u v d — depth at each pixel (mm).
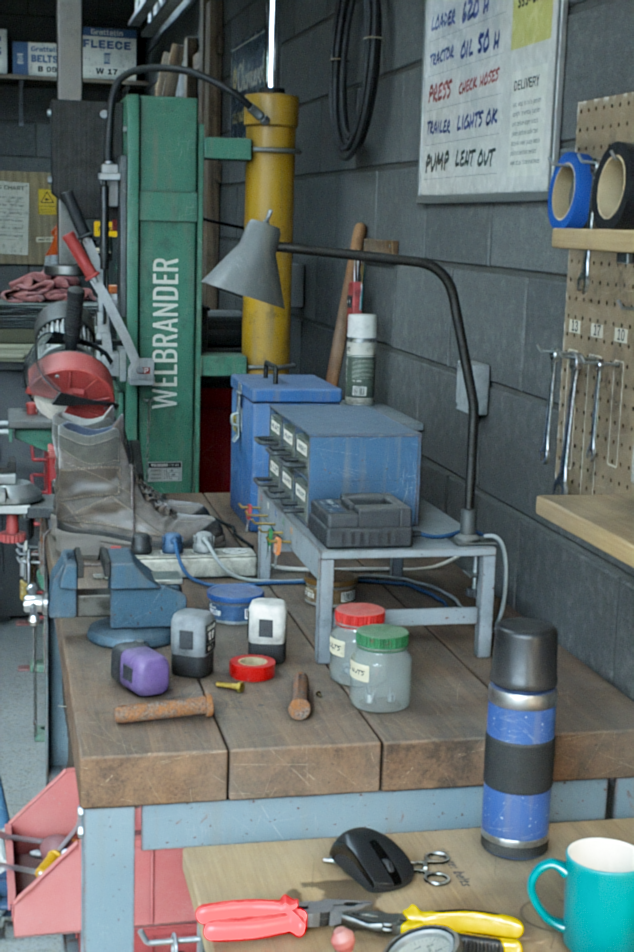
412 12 2947
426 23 2816
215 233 5561
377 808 1741
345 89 3388
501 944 1364
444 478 2767
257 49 4688
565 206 2066
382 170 3203
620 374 1917
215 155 3362
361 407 2418
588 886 1359
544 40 2214
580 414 2051
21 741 4022
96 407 2766
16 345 4891
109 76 8083
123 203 3346
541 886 1527
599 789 1803
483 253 2530
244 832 1709
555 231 1547
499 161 2418
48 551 2714
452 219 2704
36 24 8208
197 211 3396
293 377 3009
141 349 3433
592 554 2088
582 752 1776
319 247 1930
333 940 1227
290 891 1497
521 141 2315
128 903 1687
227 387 4209
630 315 1885
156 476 3498
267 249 1896
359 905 1437
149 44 8082
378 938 1405
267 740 1709
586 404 2029
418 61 2920
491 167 2457
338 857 1550
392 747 1719
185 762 1667
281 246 1916
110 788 1653
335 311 3655
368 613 1913
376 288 3252
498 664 1565
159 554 2460
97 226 7983
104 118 3425
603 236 1424
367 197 3326
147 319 3423
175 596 2081
